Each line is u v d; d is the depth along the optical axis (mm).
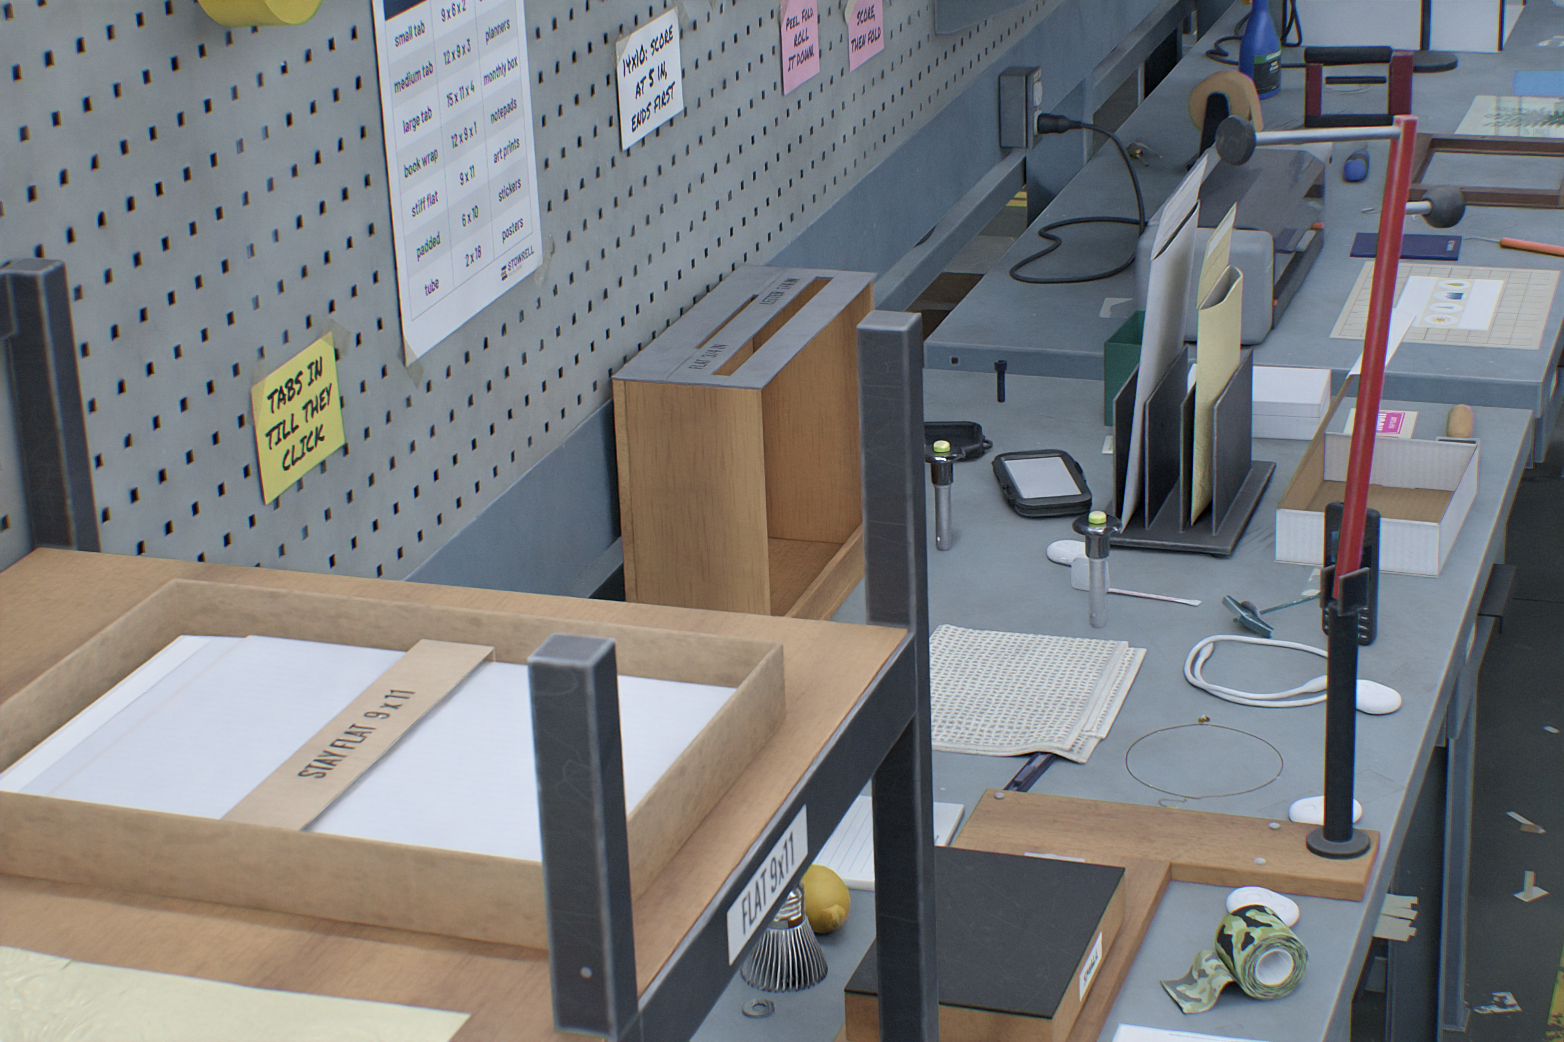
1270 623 3050
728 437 2857
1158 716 2861
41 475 1959
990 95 4125
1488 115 4841
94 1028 1352
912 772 1838
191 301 2158
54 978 1393
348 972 1454
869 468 1777
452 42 2518
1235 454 3305
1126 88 8901
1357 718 2842
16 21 1925
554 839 1362
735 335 2973
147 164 2087
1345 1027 2502
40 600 1894
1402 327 3248
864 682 1736
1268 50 4979
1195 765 2764
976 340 3908
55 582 1920
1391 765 2749
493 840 1520
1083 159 4691
